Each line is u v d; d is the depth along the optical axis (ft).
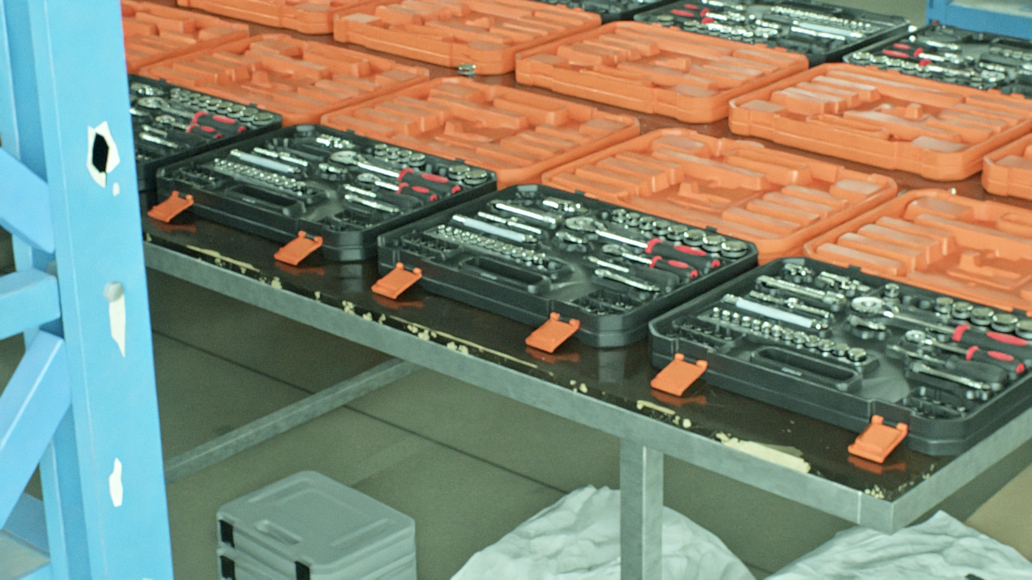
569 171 10.015
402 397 13.680
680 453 7.734
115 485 3.791
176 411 13.536
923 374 7.691
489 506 12.221
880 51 11.807
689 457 7.708
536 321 8.476
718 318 8.255
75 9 3.463
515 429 13.194
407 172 9.939
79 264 3.602
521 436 13.097
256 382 13.946
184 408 13.578
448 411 13.464
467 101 11.084
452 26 12.583
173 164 10.141
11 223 3.538
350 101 11.134
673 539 10.563
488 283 8.606
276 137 10.605
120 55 3.559
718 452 7.600
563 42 12.210
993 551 9.634
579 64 11.976
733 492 12.334
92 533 3.819
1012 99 10.941
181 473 11.504
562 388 8.065
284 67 11.920
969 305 8.228
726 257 8.884
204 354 14.405
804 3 12.949
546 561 10.297
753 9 12.987
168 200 9.898
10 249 16.432
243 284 9.262
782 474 7.420
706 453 7.643
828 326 8.136
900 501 7.158
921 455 7.352
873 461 7.315
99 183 3.591
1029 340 8.003
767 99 11.204
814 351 7.915
